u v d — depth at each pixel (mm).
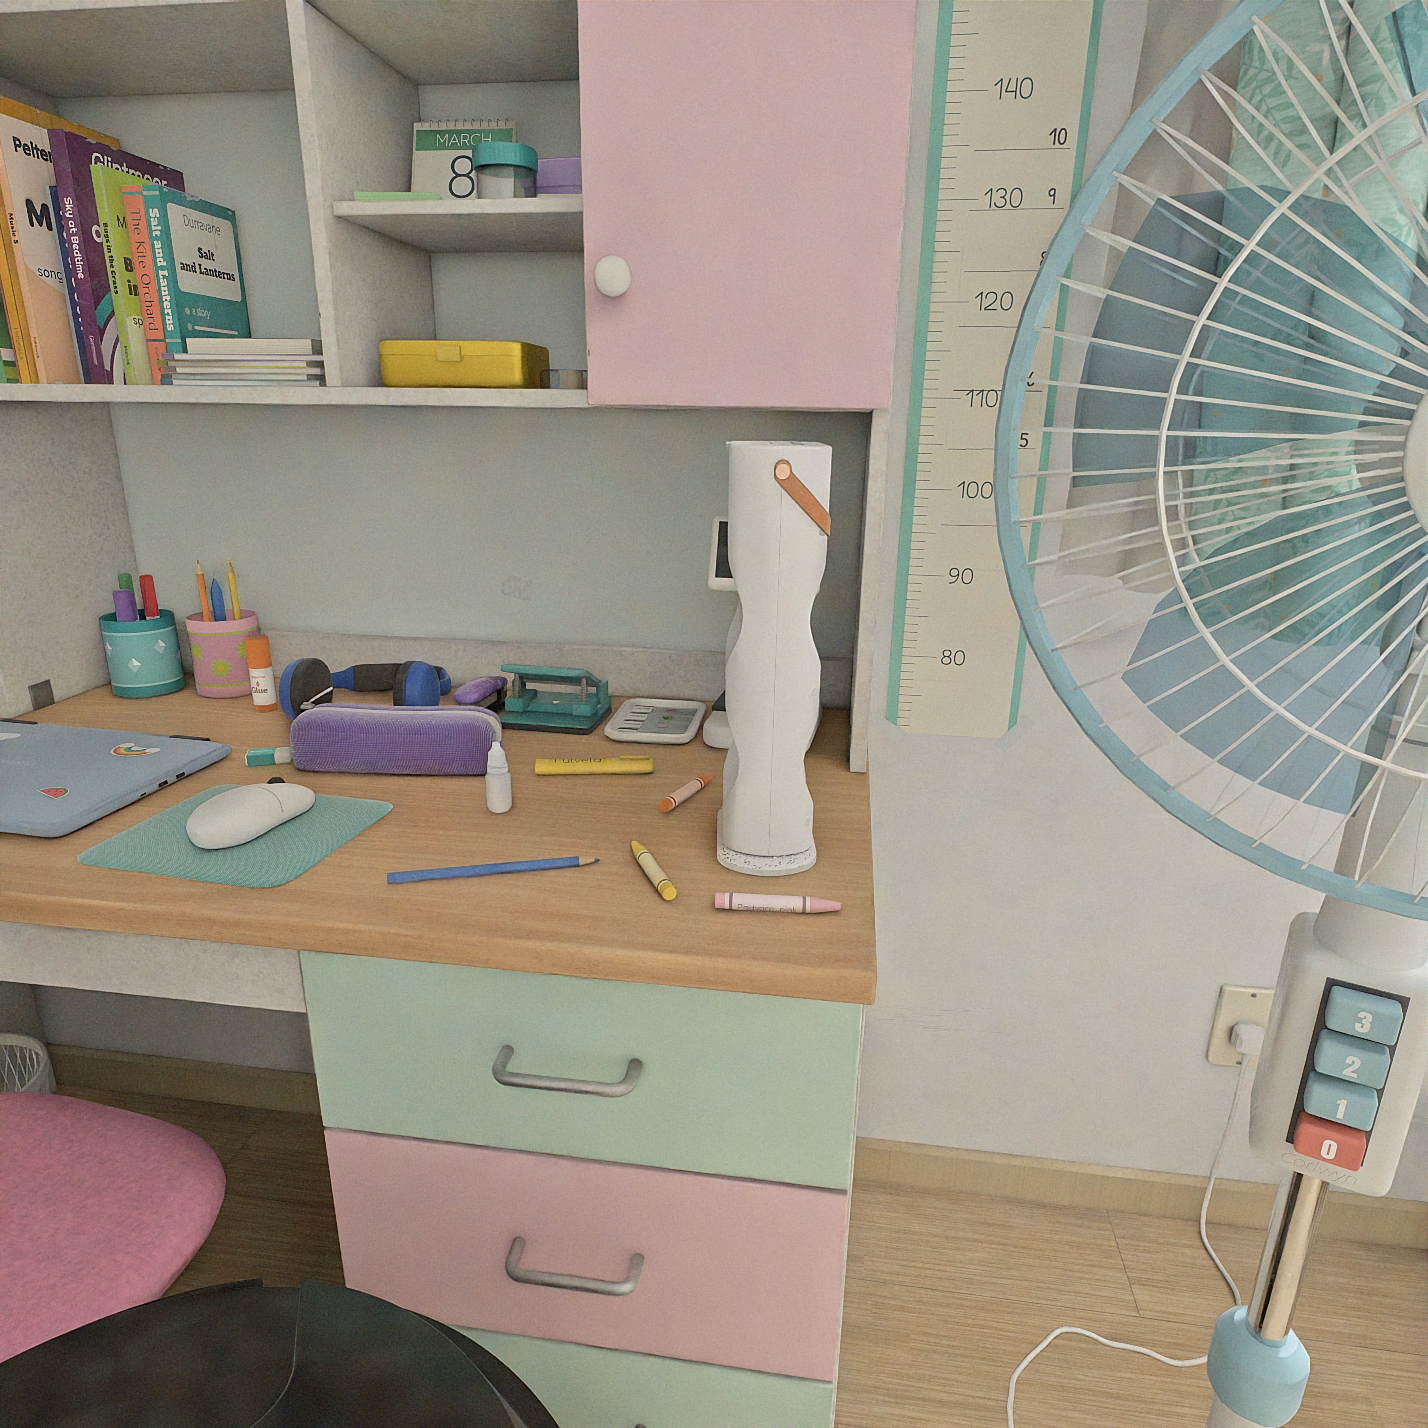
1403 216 607
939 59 970
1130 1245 1301
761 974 619
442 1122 723
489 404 892
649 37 762
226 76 1005
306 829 798
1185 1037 1269
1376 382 636
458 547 1179
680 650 1173
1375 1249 1300
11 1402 485
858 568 1116
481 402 893
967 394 1061
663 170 790
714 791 896
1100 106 964
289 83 1024
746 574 672
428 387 935
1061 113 968
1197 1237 1315
